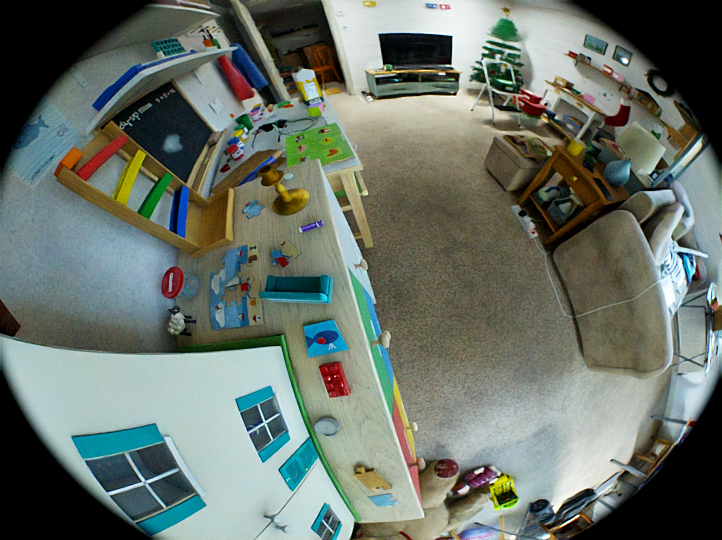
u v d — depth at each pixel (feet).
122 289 0.878
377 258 4.005
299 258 1.274
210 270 1.359
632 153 0.882
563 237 3.546
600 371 1.921
